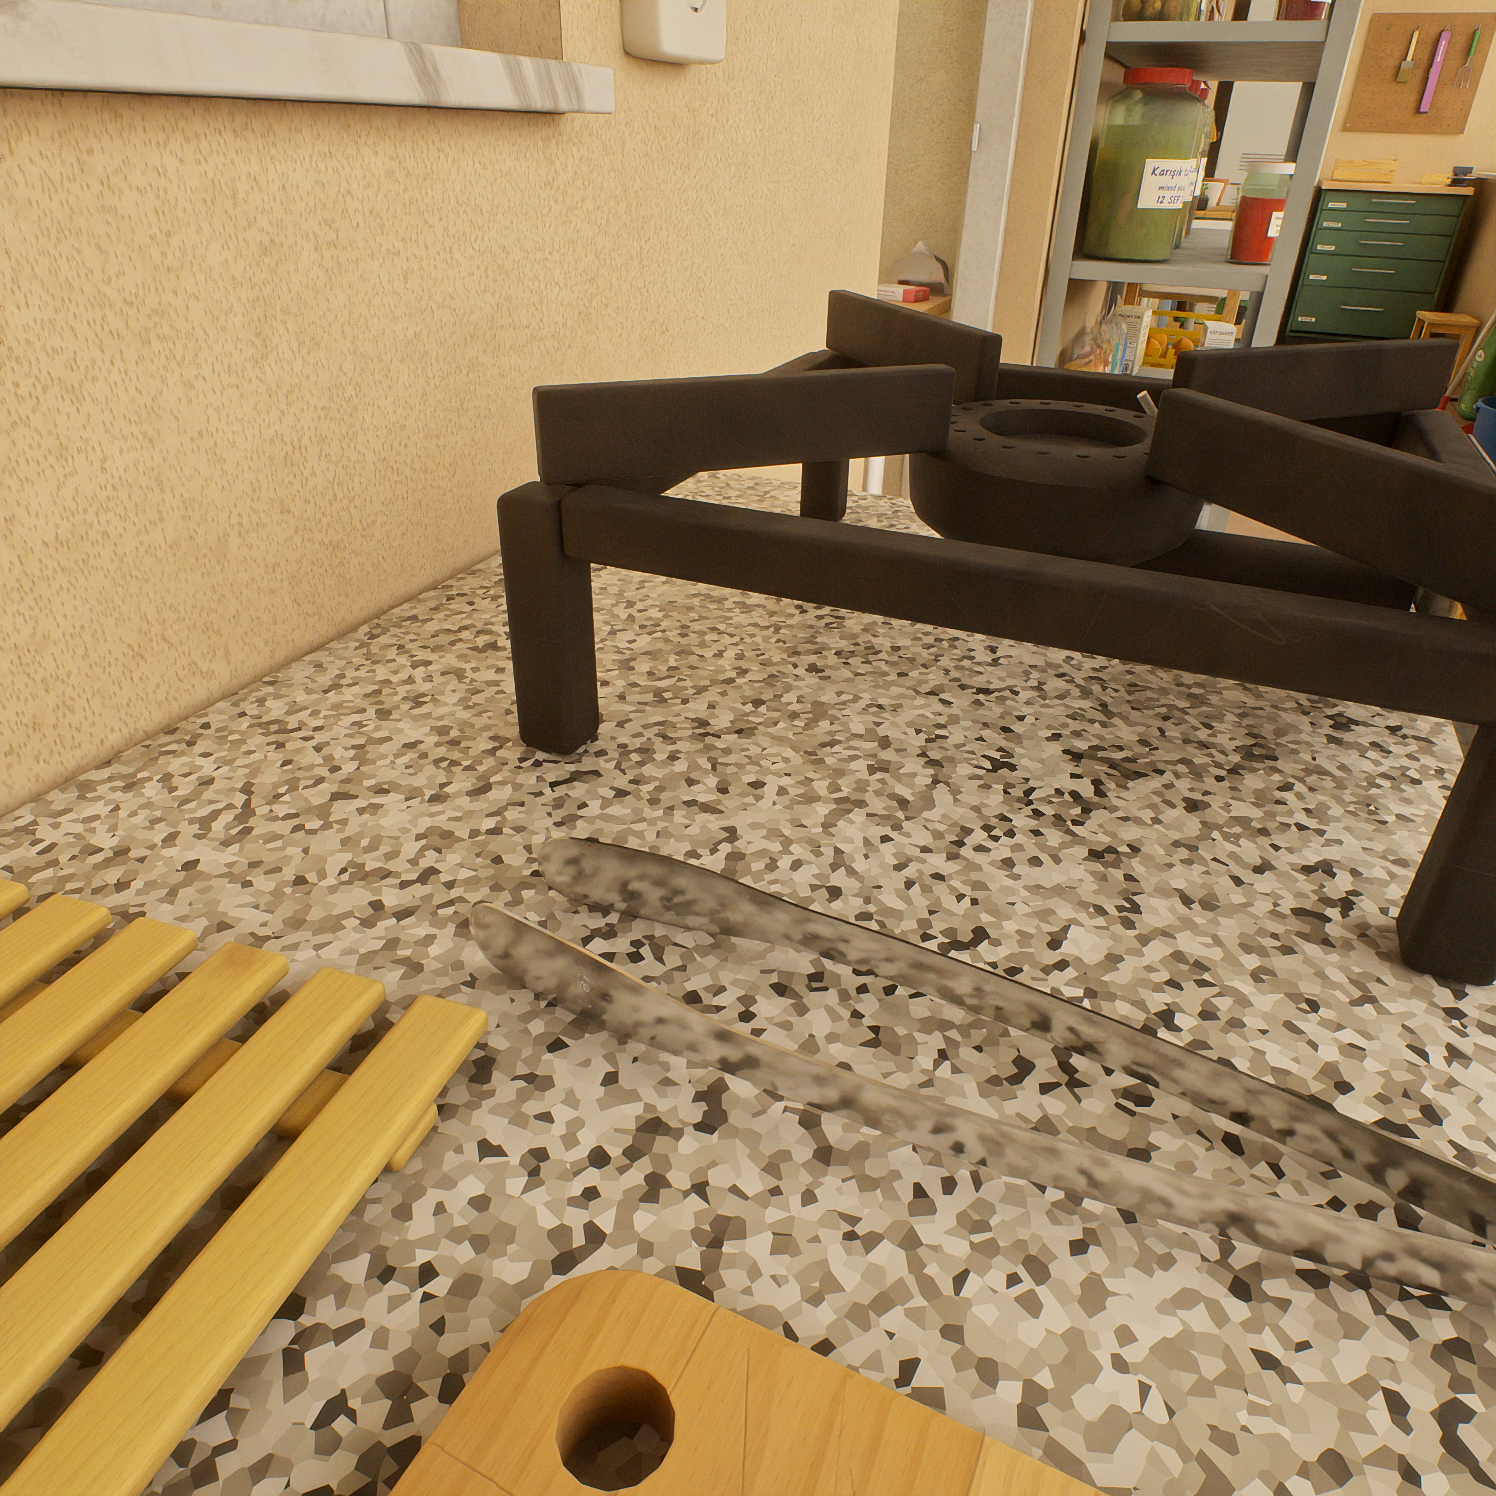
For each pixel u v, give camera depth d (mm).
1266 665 251
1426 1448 171
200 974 243
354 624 459
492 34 513
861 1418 158
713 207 681
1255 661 251
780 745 365
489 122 468
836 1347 184
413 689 394
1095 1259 199
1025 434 408
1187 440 320
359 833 313
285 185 377
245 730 365
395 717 375
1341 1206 210
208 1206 204
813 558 285
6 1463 164
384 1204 206
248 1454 166
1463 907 257
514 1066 237
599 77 488
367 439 442
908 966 254
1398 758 367
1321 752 369
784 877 300
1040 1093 234
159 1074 218
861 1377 164
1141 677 418
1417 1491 166
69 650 339
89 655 346
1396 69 5980
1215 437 310
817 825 323
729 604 473
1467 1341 187
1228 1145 223
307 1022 231
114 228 323
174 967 262
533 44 508
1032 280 1878
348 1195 195
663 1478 151
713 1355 166
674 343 673
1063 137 1803
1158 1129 226
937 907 290
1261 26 1636
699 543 296
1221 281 1813
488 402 511
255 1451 167
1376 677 242
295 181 380
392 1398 174
